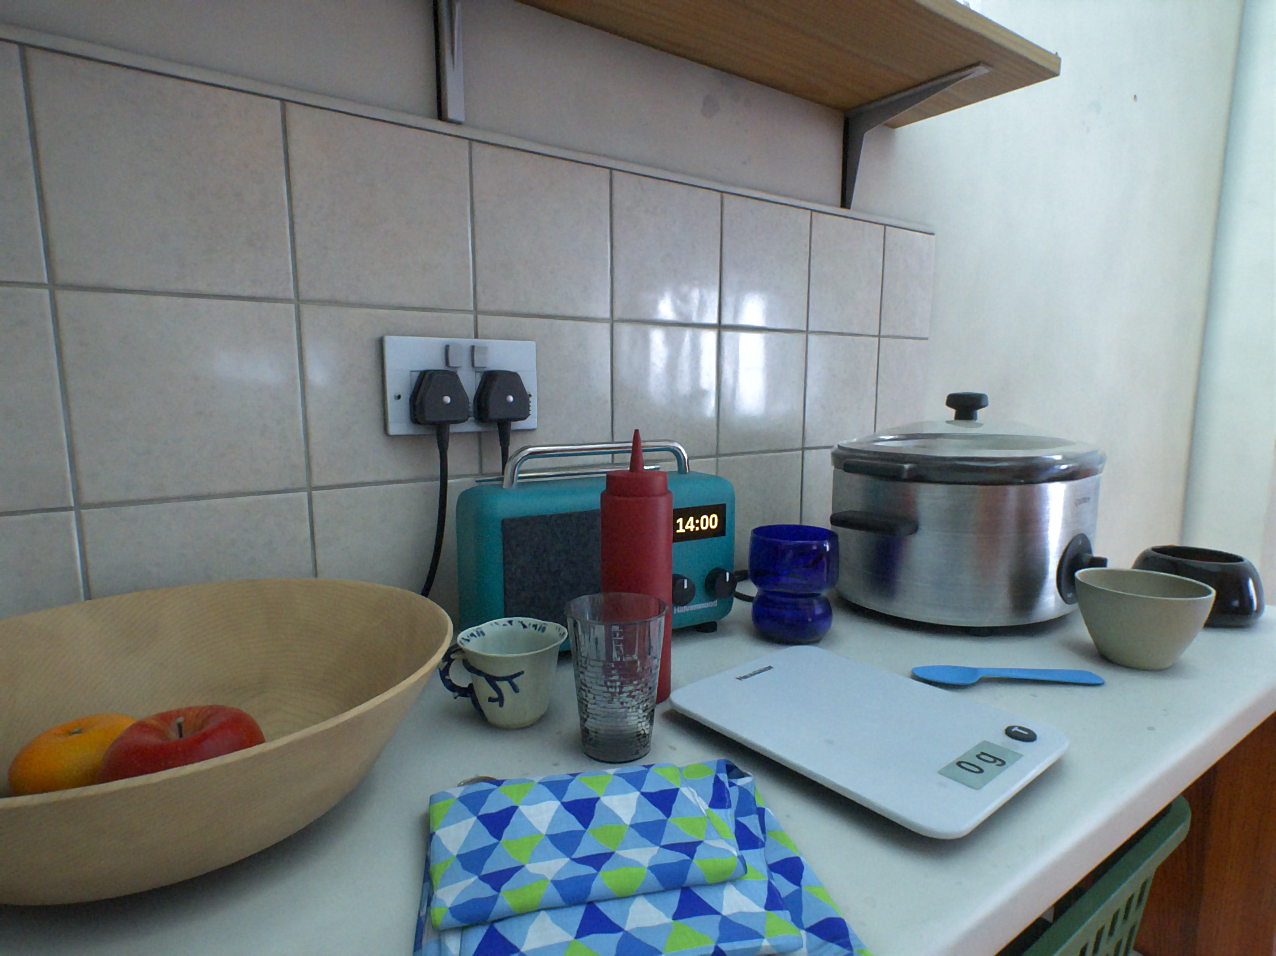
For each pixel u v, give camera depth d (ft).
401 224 2.052
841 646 2.214
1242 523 5.769
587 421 2.493
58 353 1.651
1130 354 5.083
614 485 1.740
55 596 1.695
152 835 0.968
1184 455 5.920
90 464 1.704
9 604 1.649
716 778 1.349
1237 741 1.850
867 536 2.402
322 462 2.003
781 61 2.608
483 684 1.653
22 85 1.563
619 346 2.533
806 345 3.104
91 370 1.685
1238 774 2.702
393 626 1.648
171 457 1.796
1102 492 5.085
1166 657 2.003
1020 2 3.772
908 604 2.316
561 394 2.420
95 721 1.349
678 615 2.205
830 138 3.067
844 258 3.174
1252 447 5.679
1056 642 2.253
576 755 1.569
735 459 2.930
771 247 2.906
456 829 1.230
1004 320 4.057
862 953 0.986
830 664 1.921
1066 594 2.328
